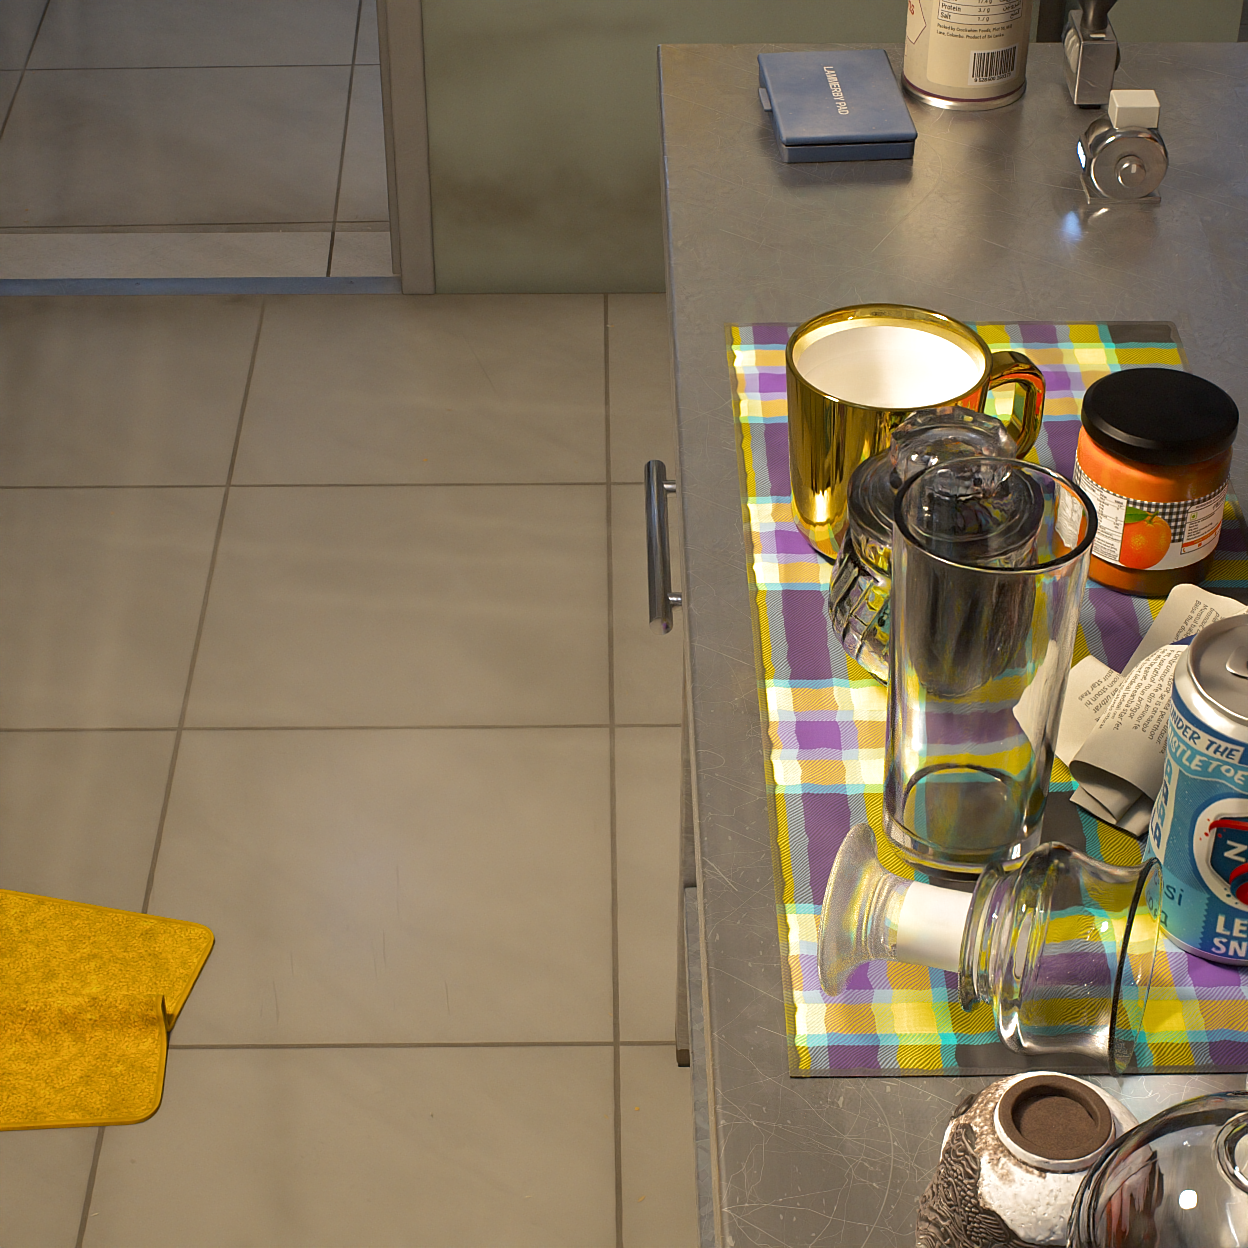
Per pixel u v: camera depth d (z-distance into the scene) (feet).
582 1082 6.598
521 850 7.305
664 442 9.001
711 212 4.515
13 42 11.655
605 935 7.029
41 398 9.229
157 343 9.535
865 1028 2.939
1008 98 4.853
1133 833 3.203
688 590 3.625
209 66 11.451
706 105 4.856
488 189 9.562
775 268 4.356
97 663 7.992
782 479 3.839
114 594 8.281
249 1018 6.777
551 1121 6.492
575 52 9.233
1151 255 4.394
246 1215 6.248
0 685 7.904
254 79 11.344
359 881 7.201
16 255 10.070
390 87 9.297
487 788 7.520
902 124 4.668
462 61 9.249
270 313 9.712
